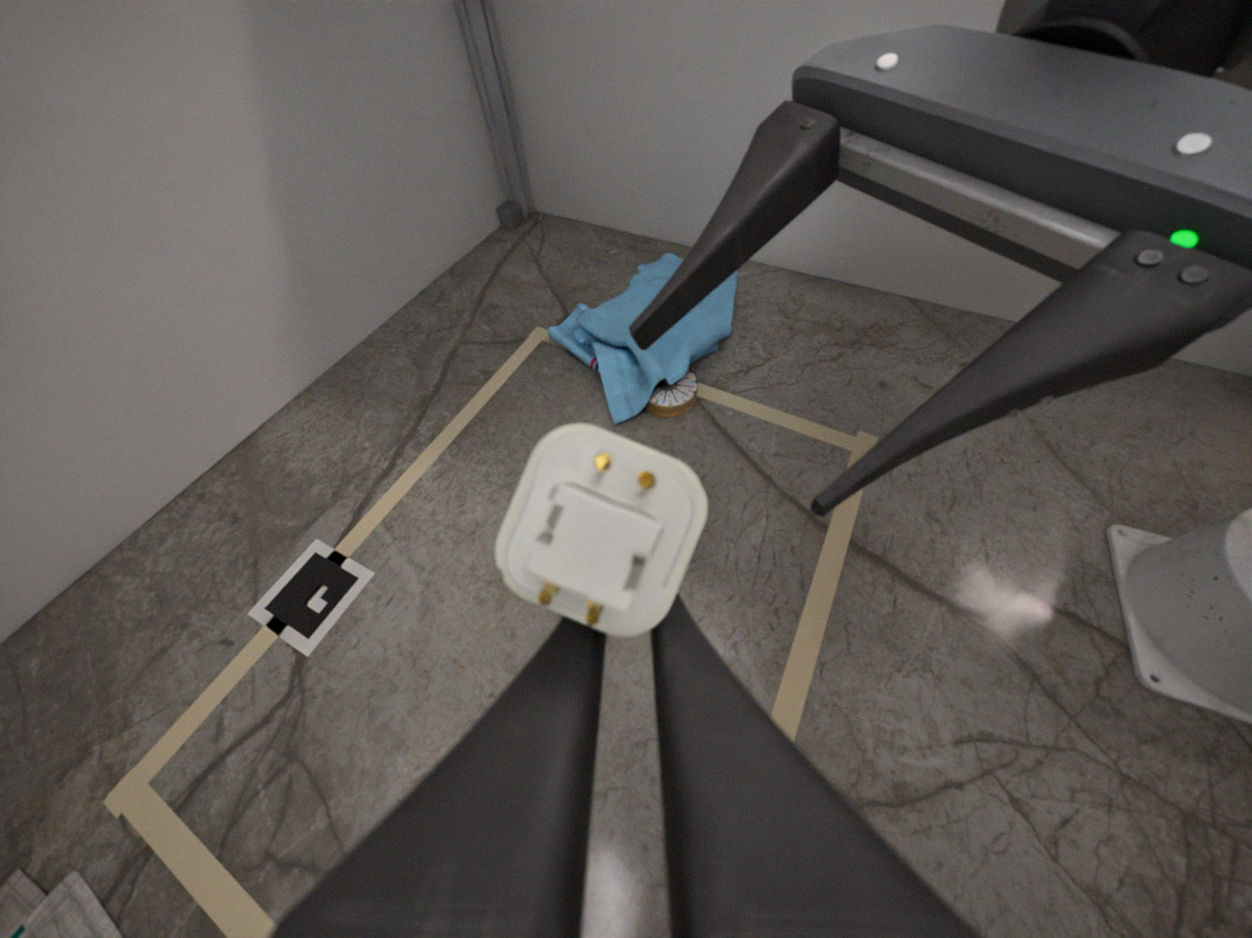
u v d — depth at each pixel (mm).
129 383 375
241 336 434
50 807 298
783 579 352
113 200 329
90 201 320
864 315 518
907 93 129
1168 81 102
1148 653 303
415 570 377
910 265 504
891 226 483
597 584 59
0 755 318
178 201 360
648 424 449
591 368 499
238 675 338
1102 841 256
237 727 318
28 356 321
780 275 571
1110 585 334
